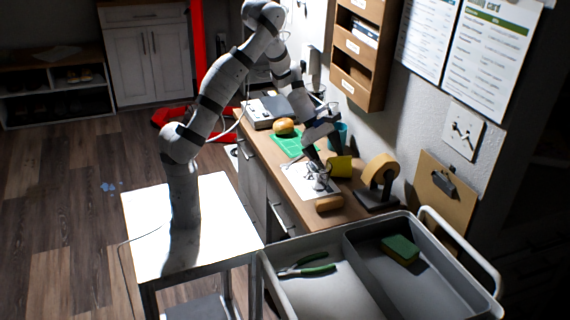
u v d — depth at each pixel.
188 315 1.736
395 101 1.358
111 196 2.719
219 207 1.427
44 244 2.370
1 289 2.120
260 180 1.765
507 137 1.000
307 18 1.663
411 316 1.076
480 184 1.091
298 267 1.199
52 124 3.420
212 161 3.066
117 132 3.351
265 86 4.118
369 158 1.569
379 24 1.257
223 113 3.589
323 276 1.175
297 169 1.553
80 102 3.686
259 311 1.221
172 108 3.699
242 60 1.167
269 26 1.165
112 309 2.043
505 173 1.075
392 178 1.344
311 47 1.770
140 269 1.203
